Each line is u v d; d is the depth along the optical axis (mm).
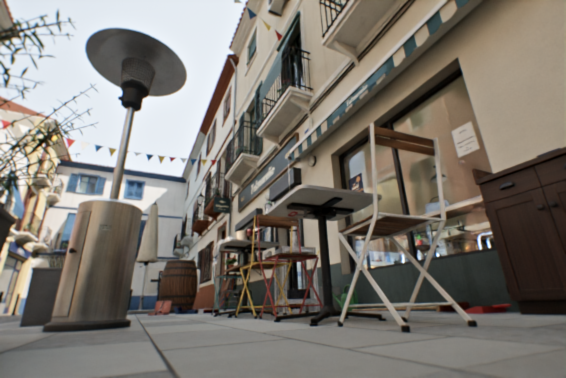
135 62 2515
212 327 1607
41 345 1023
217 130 13875
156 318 3202
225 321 2161
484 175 2189
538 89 2226
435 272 2781
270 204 3678
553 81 2147
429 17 2885
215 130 14160
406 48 3134
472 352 632
